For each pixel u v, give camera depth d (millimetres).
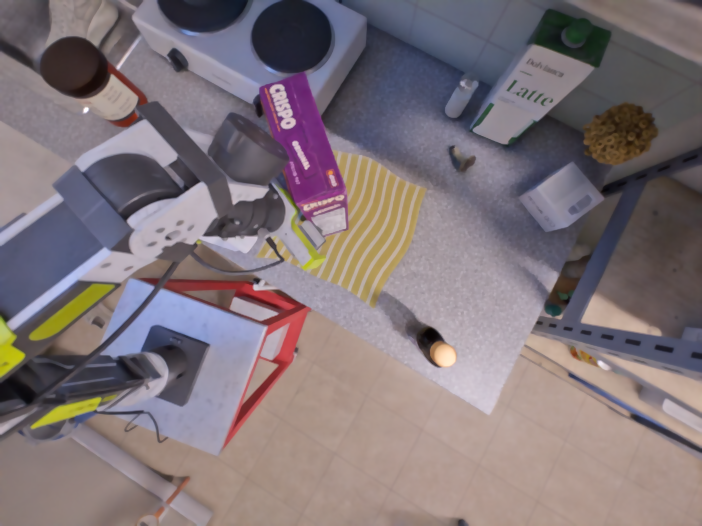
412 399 1313
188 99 536
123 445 1302
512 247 494
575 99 471
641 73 390
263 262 495
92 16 707
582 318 479
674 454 1272
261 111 492
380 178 511
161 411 570
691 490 1253
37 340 176
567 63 336
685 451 1273
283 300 1165
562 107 495
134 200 169
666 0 81
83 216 165
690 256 490
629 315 479
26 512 938
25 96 540
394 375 1327
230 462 1288
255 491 1271
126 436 1306
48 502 992
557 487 1260
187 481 1259
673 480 1259
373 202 506
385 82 536
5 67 545
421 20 489
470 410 1304
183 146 179
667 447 1276
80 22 692
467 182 509
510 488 1262
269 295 1168
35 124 533
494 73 505
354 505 1260
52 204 173
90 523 1001
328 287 488
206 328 590
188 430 565
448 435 1292
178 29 472
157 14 480
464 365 470
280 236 330
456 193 507
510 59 468
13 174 902
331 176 291
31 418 249
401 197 506
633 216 500
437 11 461
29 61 727
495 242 495
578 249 733
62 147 526
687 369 307
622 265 489
